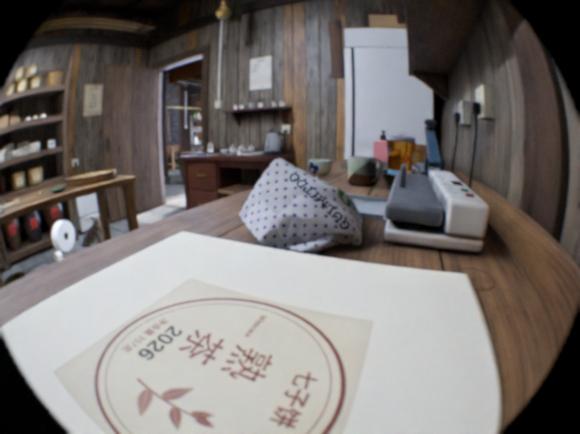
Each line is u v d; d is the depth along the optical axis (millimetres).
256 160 2289
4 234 1458
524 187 305
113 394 100
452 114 1100
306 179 348
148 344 148
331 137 2451
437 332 158
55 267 248
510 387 92
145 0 2192
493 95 472
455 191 345
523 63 230
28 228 1764
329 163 915
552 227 203
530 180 281
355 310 194
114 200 2904
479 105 518
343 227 326
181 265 263
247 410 109
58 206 2131
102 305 180
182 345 153
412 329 165
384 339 159
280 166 359
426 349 143
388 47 1427
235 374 133
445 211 313
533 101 234
